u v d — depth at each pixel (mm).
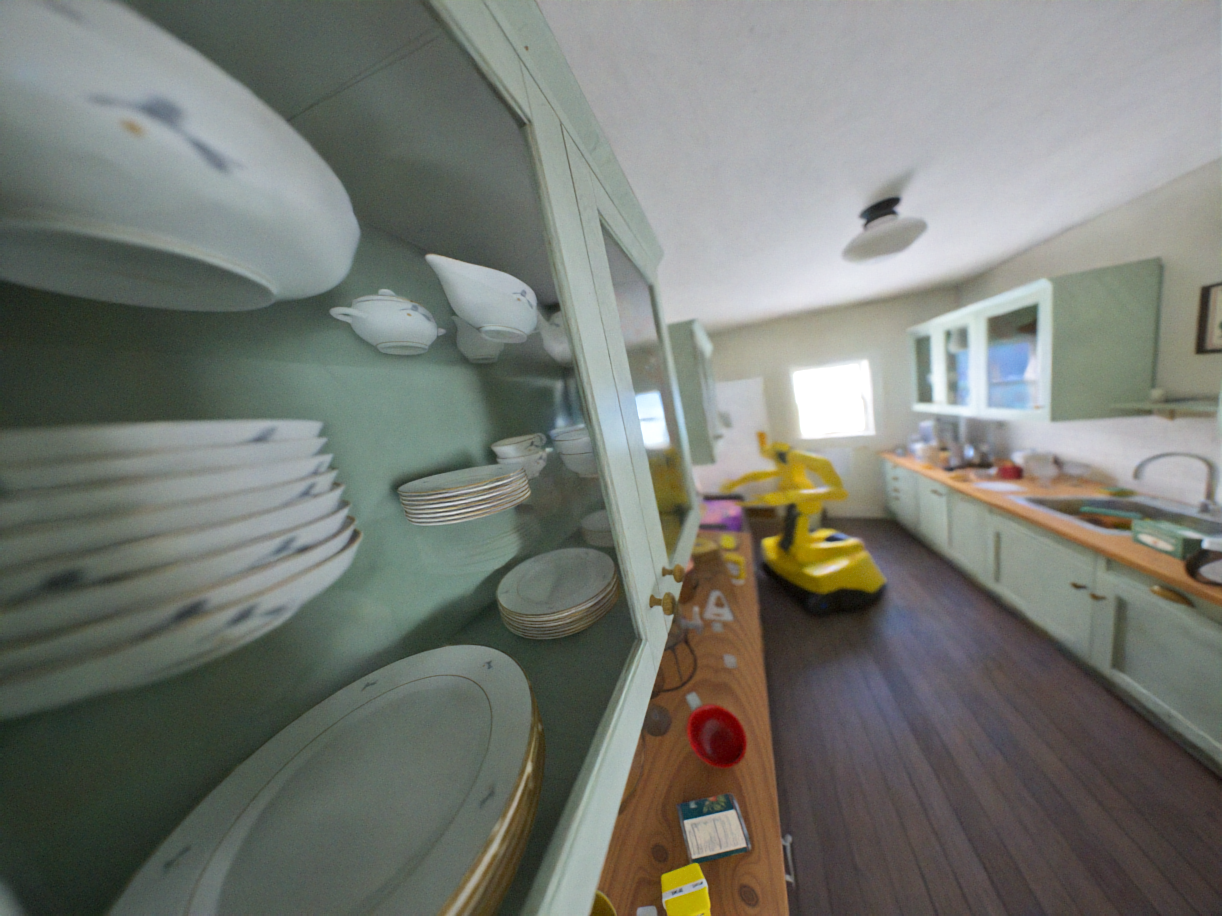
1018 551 1543
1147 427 1439
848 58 627
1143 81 768
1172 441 1362
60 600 117
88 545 124
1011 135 898
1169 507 1327
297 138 178
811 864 898
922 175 1032
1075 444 1761
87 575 123
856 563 1876
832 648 1617
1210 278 1196
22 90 110
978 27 599
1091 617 1232
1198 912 750
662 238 1228
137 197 142
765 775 576
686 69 610
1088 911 769
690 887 405
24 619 114
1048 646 1482
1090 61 698
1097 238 1529
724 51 586
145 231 153
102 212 141
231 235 171
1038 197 1266
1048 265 1773
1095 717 1173
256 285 207
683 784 577
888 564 2275
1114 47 672
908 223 1092
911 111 773
